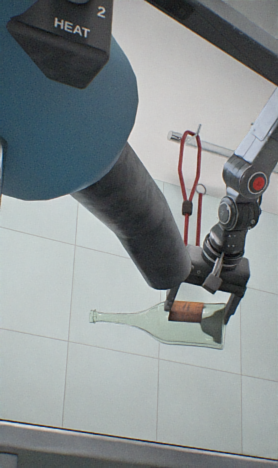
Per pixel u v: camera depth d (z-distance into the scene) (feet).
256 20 7.405
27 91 2.083
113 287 5.785
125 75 2.410
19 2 1.930
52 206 5.777
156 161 6.349
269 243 6.580
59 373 5.382
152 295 5.911
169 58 6.768
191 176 6.459
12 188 2.428
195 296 6.080
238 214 4.424
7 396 5.169
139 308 5.825
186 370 5.833
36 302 5.475
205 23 2.570
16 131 2.169
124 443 3.151
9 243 5.529
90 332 5.585
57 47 1.987
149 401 5.616
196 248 4.739
